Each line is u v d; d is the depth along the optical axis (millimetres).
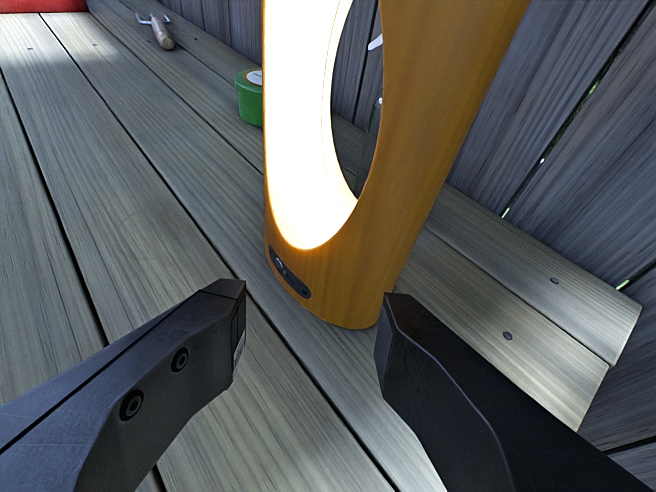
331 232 234
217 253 299
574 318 286
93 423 53
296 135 229
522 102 329
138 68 562
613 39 262
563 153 319
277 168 229
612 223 310
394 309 95
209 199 338
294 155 235
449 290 291
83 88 482
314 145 243
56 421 52
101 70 537
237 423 195
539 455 55
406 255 193
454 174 421
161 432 72
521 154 349
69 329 223
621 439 387
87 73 521
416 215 165
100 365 64
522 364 247
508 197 378
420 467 191
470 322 269
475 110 130
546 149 334
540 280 314
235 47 716
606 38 264
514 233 362
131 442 63
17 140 370
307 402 208
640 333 328
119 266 265
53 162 350
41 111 421
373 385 221
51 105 435
